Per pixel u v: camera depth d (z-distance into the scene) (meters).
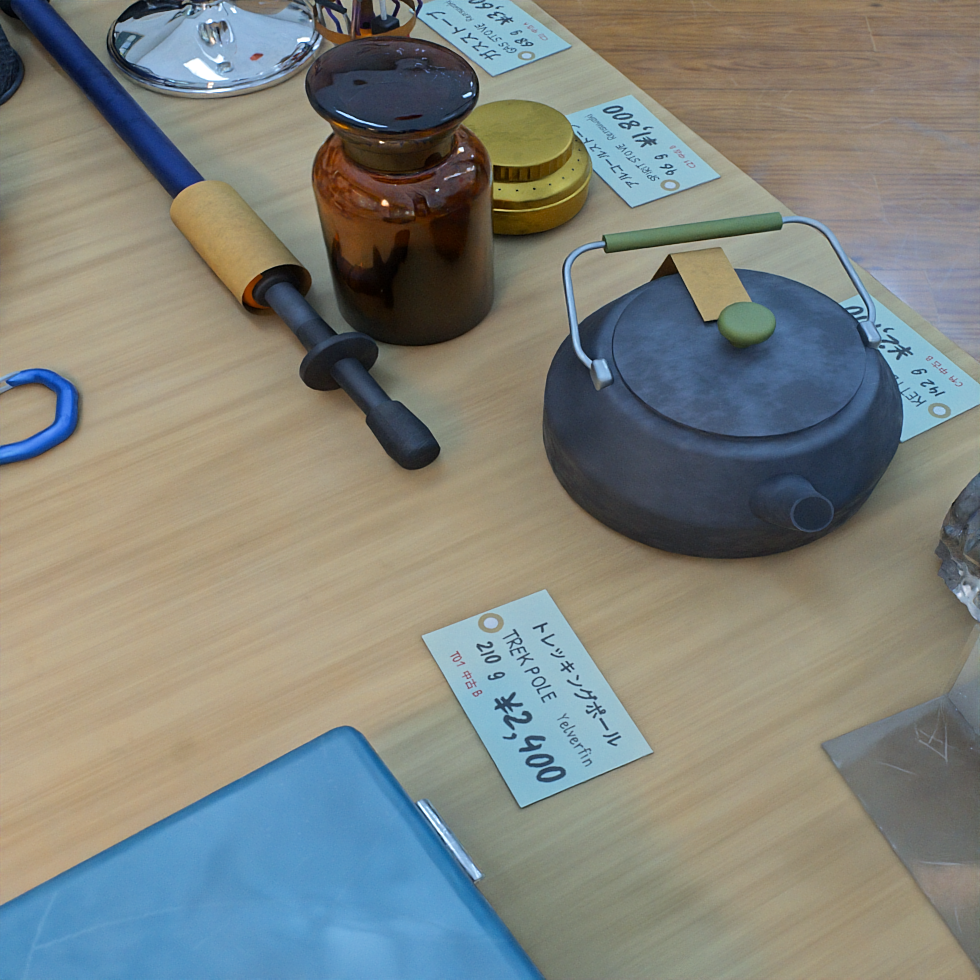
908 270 1.497
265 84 0.610
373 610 0.438
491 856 0.387
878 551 0.453
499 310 0.524
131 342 0.514
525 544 0.455
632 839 0.390
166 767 0.404
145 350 0.511
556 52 0.630
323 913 0.298
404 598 0.441
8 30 0.642
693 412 0.408
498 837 0.390
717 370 0.415
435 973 0.290
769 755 0.406
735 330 0.406
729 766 0.404
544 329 0.518
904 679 0.423
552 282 0.534
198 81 0.603
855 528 0.459
